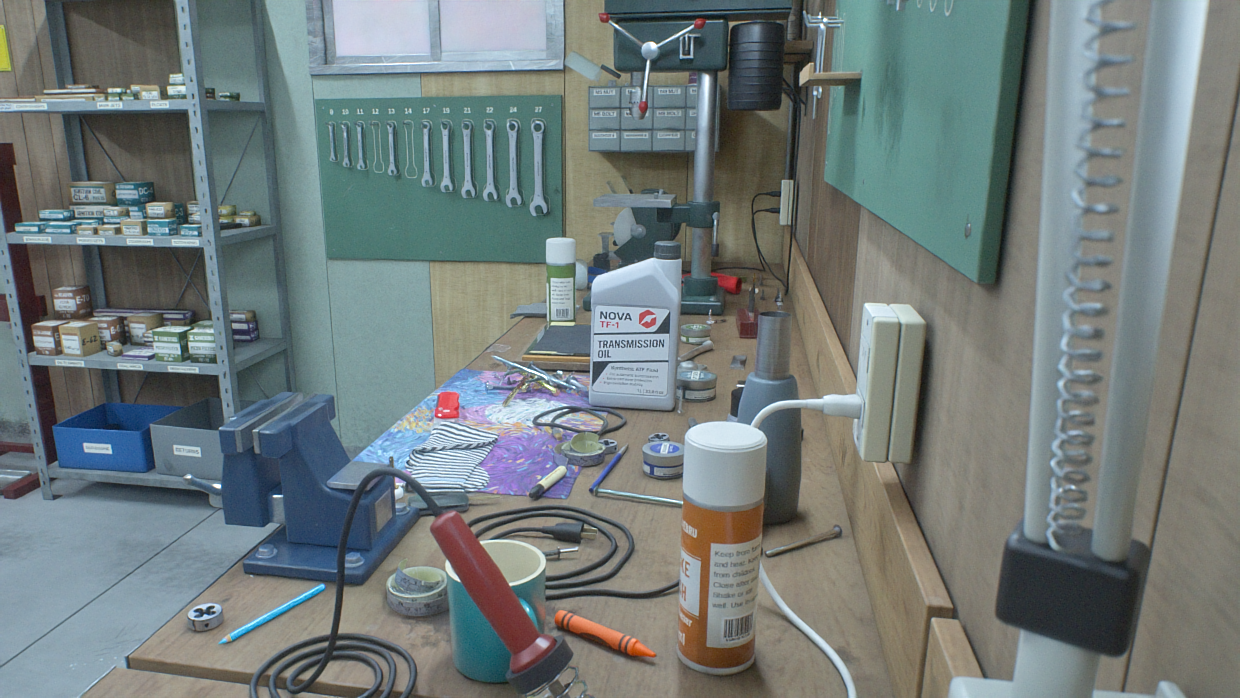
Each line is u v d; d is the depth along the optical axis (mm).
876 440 728
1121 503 233
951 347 639
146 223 2889
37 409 3297
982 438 548
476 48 2934
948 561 616
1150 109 179
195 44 2647
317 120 3064
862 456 736
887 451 730
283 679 713
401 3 2974
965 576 570
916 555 654
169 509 3120
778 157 2803
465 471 1113
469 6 2903
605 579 863
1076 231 186
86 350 3054
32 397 3095
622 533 962
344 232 3153
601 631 750
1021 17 485
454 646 711
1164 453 315
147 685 700
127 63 3163
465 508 1018
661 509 1022
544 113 2902
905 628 649
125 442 3112
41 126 3300
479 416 1355
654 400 1369
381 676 703
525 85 2902
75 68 3209
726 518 671
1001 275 524
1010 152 505
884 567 749
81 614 2439
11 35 3227
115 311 3328
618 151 2730
